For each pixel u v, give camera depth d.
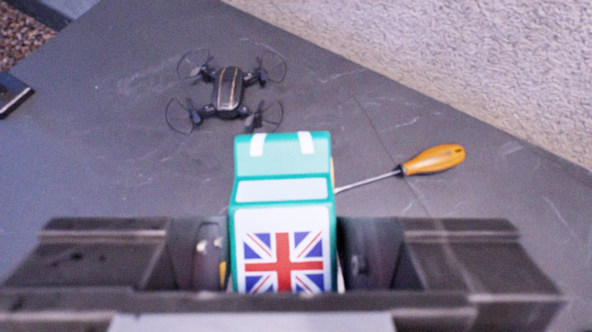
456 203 0.416
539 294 0.056
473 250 0.065
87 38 0.531
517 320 0.058
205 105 0.443
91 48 0.522
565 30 0.414
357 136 0.457
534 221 0.407
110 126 0.459
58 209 0.406
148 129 0.458
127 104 0.476
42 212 0.404
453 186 0.426
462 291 0.052
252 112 0.439
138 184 0.422
